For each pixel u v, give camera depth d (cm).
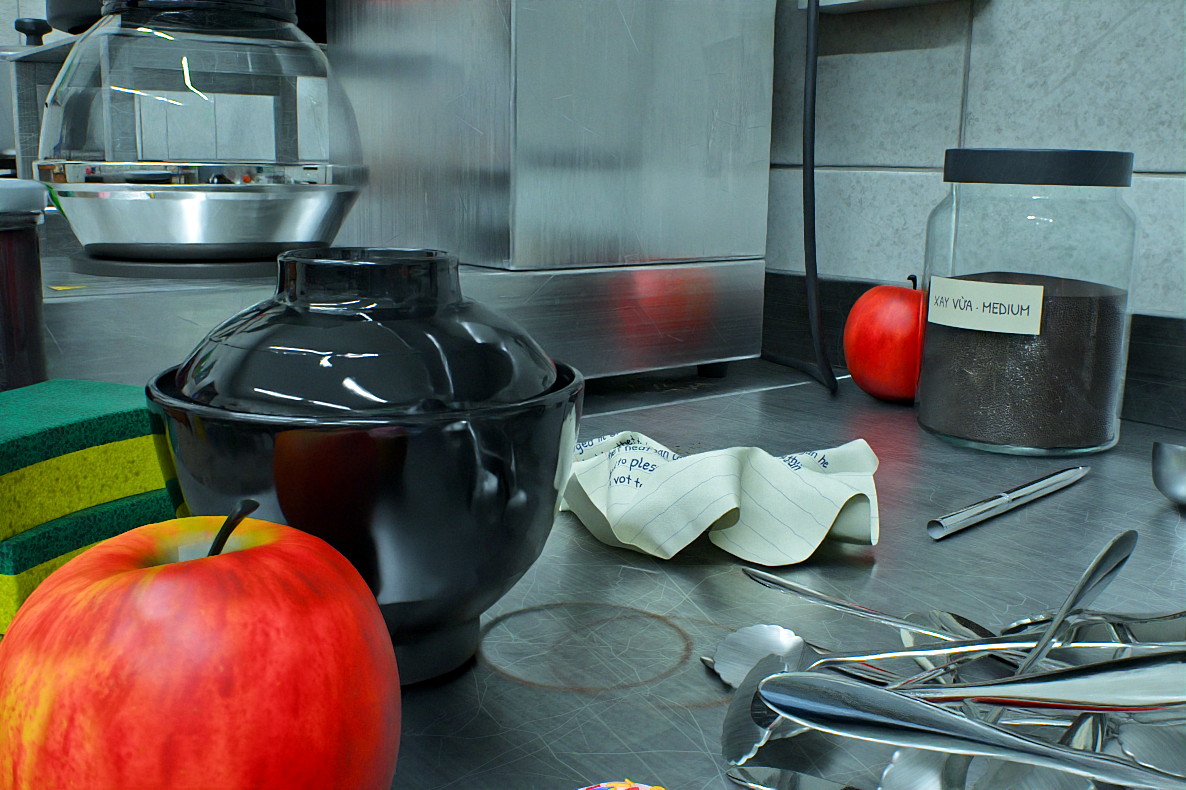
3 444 30.6
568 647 31.3
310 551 19.6
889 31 73.4
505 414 25.5
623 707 27.8
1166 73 60.2
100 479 34.1
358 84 70.3
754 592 35.6
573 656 30.7
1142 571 37.9
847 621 33.4
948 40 70.2
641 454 40.3
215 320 50.1
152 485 35.7
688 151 66.1
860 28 75.1
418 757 25.3
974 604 34.8
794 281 79.1
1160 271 61.6
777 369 75.9
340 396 24.8
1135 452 54.6
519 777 24.5
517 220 59.4
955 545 40.4
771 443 55.2
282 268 27.6
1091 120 63.7
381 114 68.4
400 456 24.5
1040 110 66.0
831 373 65.6
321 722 17.6
